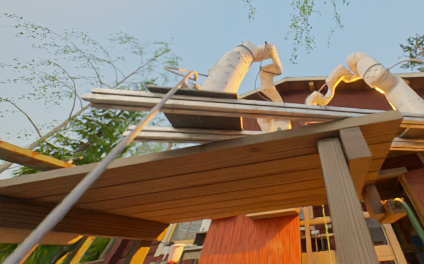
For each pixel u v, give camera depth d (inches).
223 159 15.51
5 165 146.87
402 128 134.38
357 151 11.34
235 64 19.70
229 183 20.19
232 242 74.33
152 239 31.22
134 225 28.80
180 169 16.41
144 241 31.23
